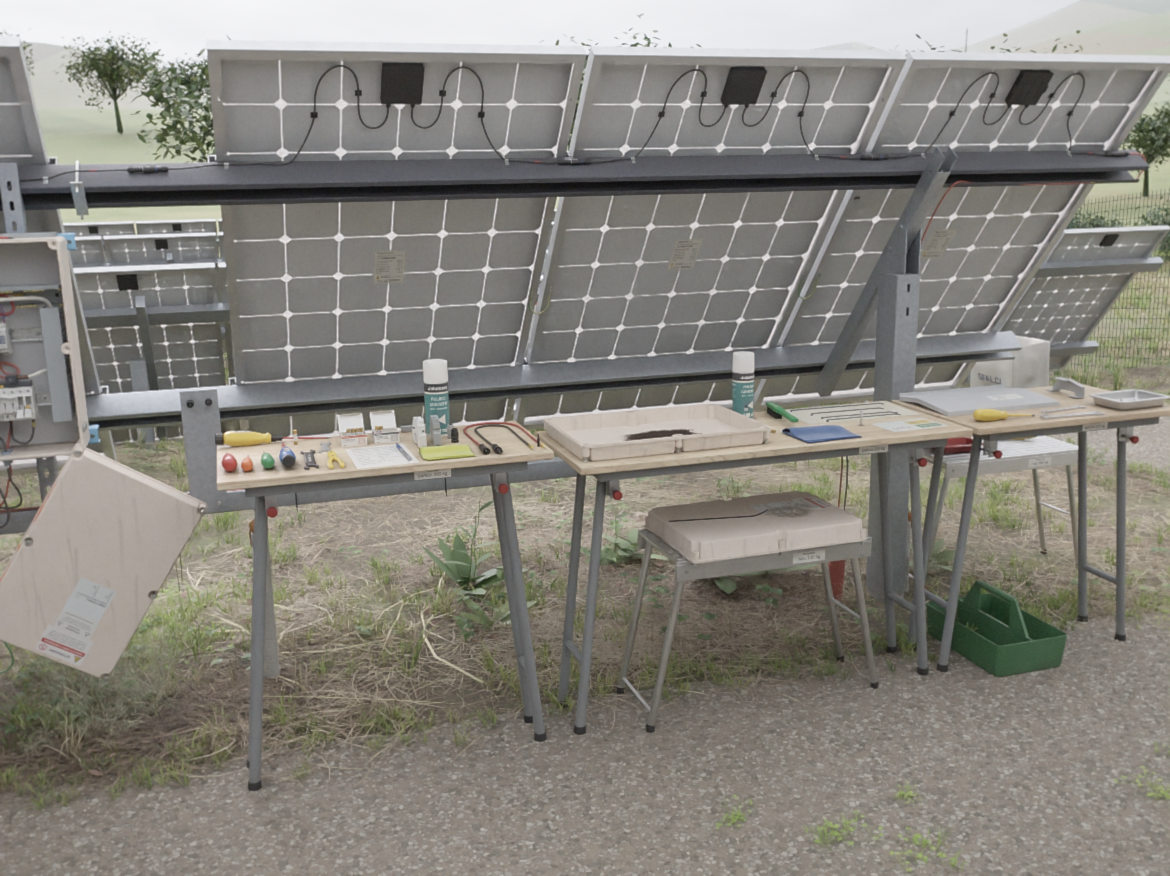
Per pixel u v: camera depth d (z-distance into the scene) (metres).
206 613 3.926
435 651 3.654
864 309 3.998
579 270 3.749
